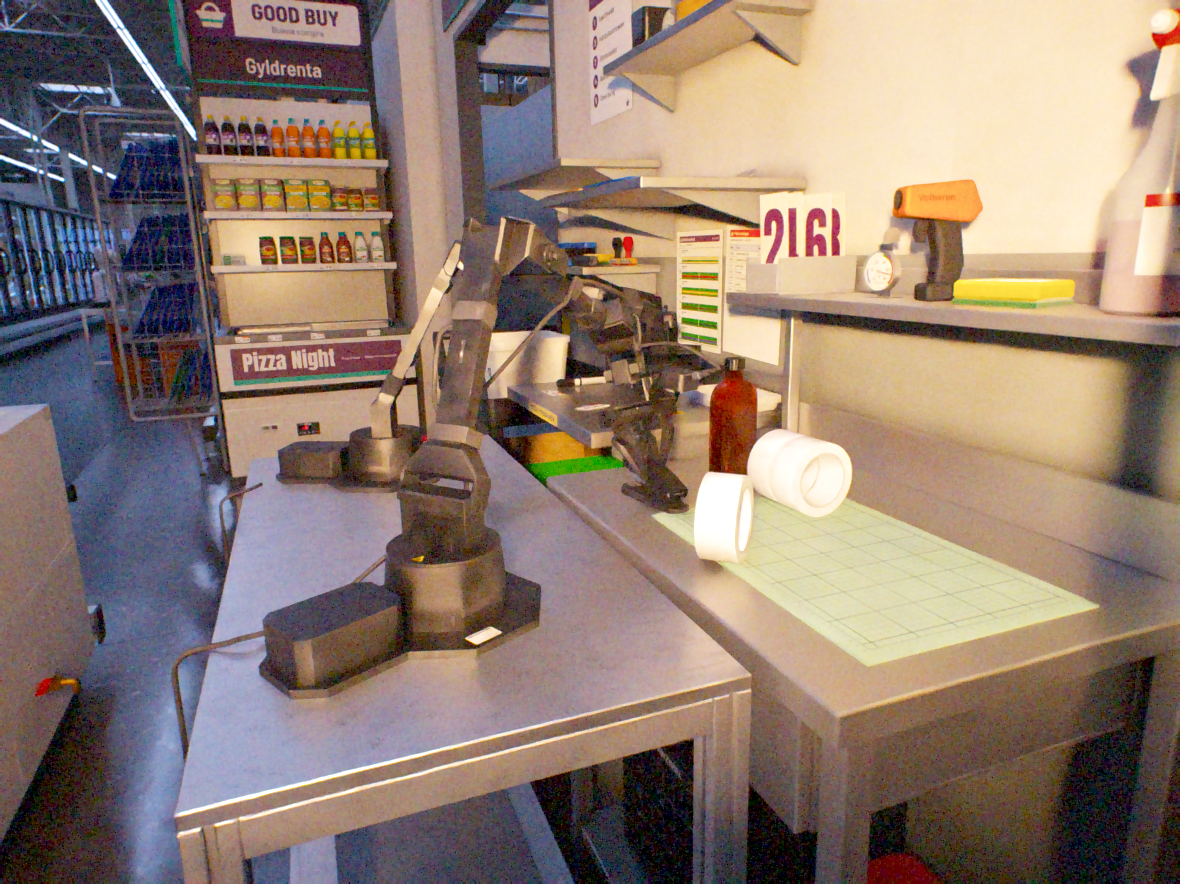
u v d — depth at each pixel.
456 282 4.395
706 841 0.751
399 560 0.785
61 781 1.889
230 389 4.149
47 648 1.891
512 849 1.302
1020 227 1.027
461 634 0.780
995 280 0.926
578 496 1.206
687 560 0.947
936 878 1.078
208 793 0.572
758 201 1.435
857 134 1.290
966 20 1.074
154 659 2.449
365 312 5.071
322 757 0.608
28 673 1.754
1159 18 0.689
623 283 2.003
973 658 0.711
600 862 1.357
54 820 1.759
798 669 0.698
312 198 4.553
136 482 4.414
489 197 8.477
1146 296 0.748
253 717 0.664
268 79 4.598
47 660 1.882
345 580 0.939
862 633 0.755
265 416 4.242
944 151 1.129
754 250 1.598
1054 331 0.793
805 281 1.241
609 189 1.426
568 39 2.436
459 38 3.757
